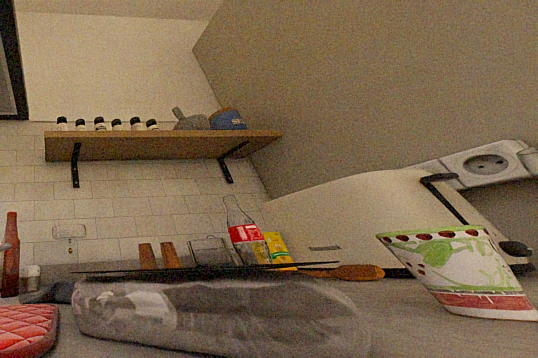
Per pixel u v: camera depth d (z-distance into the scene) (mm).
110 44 1173
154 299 128
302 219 465
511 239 380
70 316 225
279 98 752
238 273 130
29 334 137
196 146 748
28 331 143
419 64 469
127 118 931
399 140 498
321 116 638
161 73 1090
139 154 778
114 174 788
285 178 739
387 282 308
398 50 496
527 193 366
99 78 1038
